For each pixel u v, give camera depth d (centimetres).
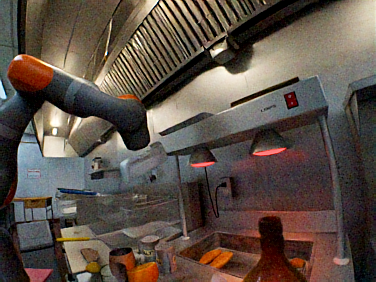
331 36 56.6
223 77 100.5
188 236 78.8
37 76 36.5
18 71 32.9
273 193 73.9
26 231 108.1
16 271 28.9
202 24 88.9
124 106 46.6
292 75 70.7
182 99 127.5
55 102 42.7
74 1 87.7
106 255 61.0
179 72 130.0
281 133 73.6
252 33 84.0
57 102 42.8
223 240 78.9
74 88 43.5
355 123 43.7
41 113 231.7
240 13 75.9
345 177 52.4
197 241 72.4
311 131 63.9
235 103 58.0
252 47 86.6
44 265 104.4
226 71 99.1
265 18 73.4
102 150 279.6
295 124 49.7
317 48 61.7
